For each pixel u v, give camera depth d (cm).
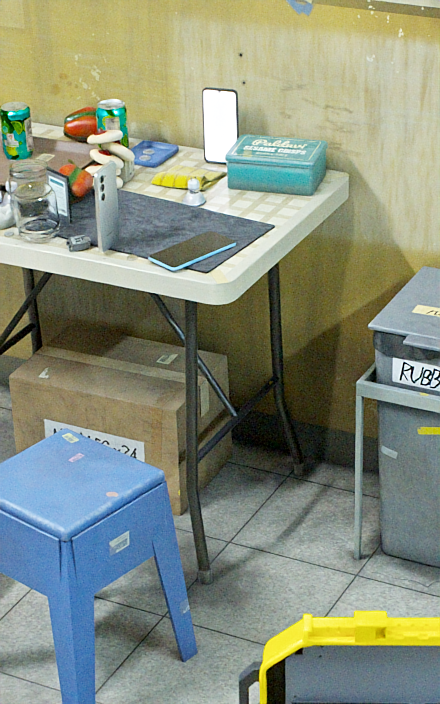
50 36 394.9
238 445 422.5
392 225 377.1
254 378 413.6
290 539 387.3
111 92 394.4
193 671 348.6
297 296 397.0
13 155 384.3
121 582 375.5
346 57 363.4
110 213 341.2
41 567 322.9
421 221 373.3
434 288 365.2
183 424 388.1
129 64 388.7
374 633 268.2
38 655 354.7
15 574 329.7
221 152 379.1
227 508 398.9
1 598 371.9
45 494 325.4
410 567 376.7
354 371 399.4
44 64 399.3
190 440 361.9
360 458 366.7
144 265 337.9
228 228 350.4
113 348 408.9
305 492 403.6
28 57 400.4
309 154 363.5
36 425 402.5
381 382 358.4
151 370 399.0
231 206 360.8
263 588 371.9
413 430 360.5
